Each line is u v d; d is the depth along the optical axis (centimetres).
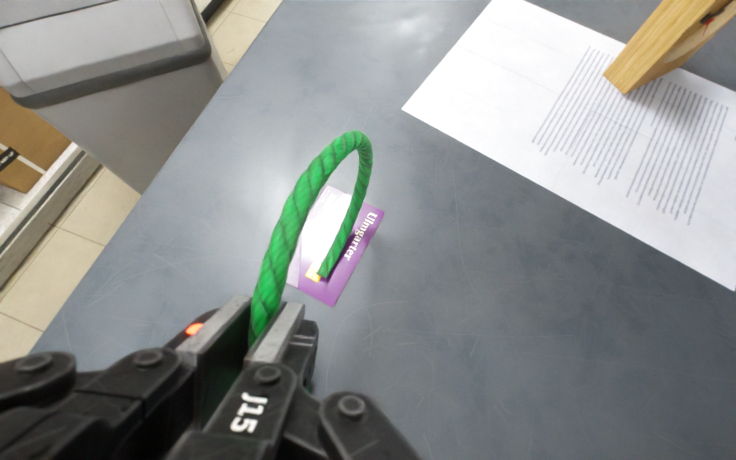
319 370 22.5
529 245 26.2
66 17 56.5
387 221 26.8
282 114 30.6
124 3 58.2
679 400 22.3
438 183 28.2
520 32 35.4
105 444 5.2
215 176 28.0
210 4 156.2
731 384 22.7
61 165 110.3
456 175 28.5
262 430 5.7
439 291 24.7
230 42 153.1
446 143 29.8
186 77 69.4
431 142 29.8
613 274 25.5
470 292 24.7
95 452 5.0
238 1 163.8
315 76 32.4
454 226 26.7
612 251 26.2
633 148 30.0
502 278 25.2
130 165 83.1
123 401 5.9
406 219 26.9
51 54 57.7
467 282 25.0
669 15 26.6
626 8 37.3
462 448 20.9
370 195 27.6
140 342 22.9
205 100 76.0
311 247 25.6
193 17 63.3
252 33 155.6
